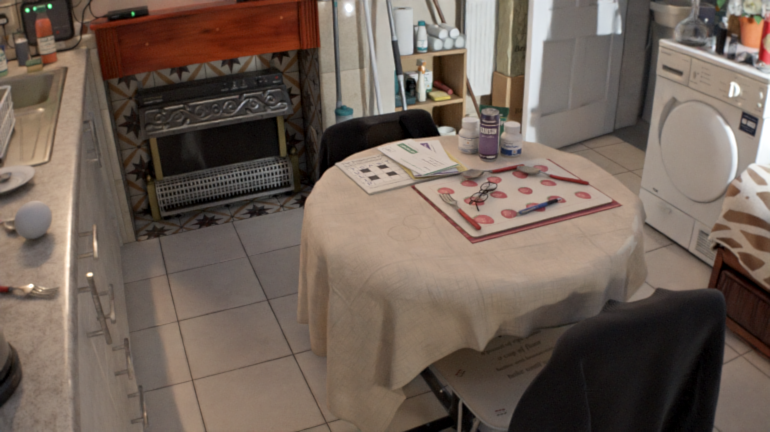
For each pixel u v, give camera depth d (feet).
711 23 8.404
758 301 6.665
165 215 10.071
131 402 5.244
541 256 4.178
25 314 2.839
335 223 4.573
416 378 6.878
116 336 5.396
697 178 8.379
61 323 2.781
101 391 3.667
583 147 12.470
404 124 6.524
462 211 4.637
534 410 3.647
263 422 6.331
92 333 3.648
